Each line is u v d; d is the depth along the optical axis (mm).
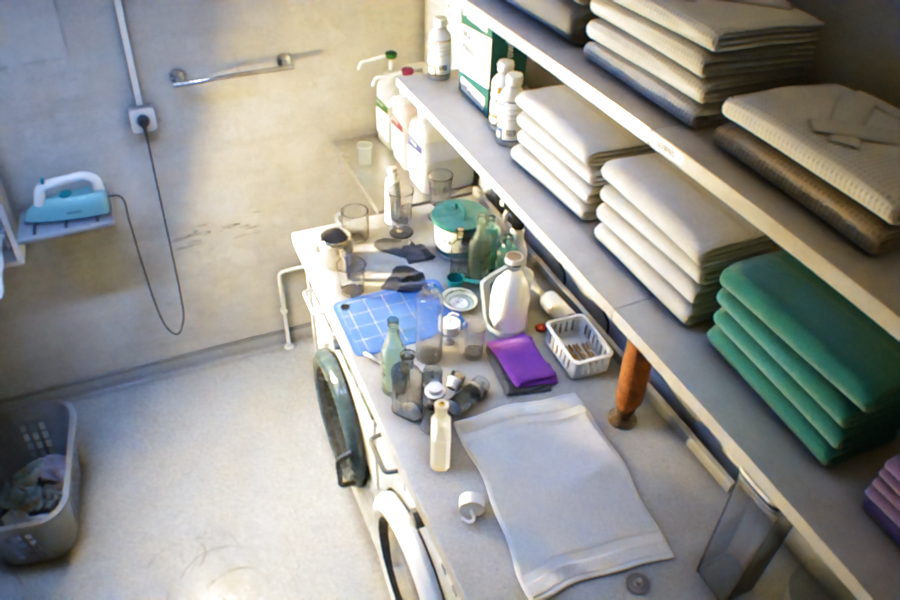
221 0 2228
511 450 1566
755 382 1085
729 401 1093
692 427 1650
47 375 2772
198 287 2818
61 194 2270
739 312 1084
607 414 1651
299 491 2565
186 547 2372
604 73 1209
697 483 1504
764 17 1002
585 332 1872
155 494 2533
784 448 1021
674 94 1061
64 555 2324
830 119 908
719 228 1151
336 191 2813
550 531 1409
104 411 2828
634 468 1535
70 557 2320
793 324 979
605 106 1141
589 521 1427
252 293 2937
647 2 1057
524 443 1581
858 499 950
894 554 881
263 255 2852
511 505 1455
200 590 2253
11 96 2136
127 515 2459
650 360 1189
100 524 2426
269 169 2644
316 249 2123
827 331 960
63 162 2324
